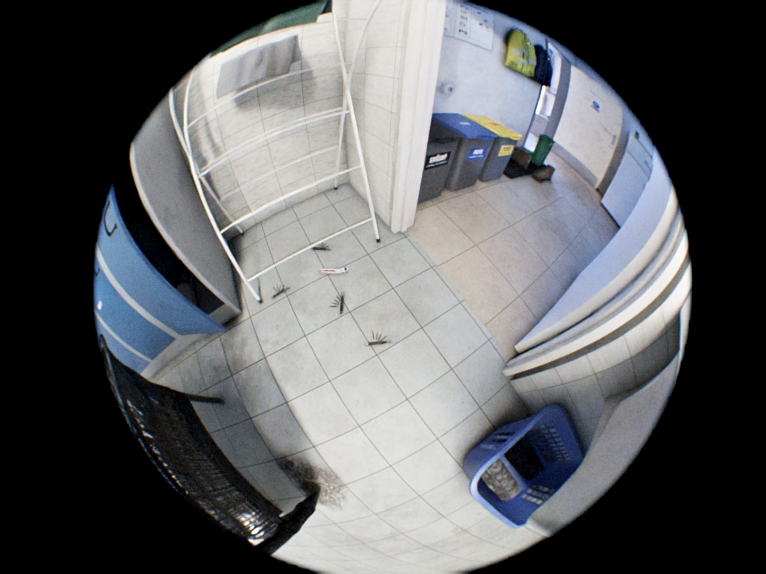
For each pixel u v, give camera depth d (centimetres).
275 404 70.7
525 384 69.8
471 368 82.1
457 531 41.0
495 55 65.5
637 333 21.7
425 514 49.8
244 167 79.3
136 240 37.4
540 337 68.9
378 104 62.5
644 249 20.8
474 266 104.0
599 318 36.1
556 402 55.1
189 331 63.8
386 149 76.8
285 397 72.6
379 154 83.0
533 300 97.3
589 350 39.7
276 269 98.0
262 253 101.8
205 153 56.4
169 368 66.0
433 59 37.2
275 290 92.7
